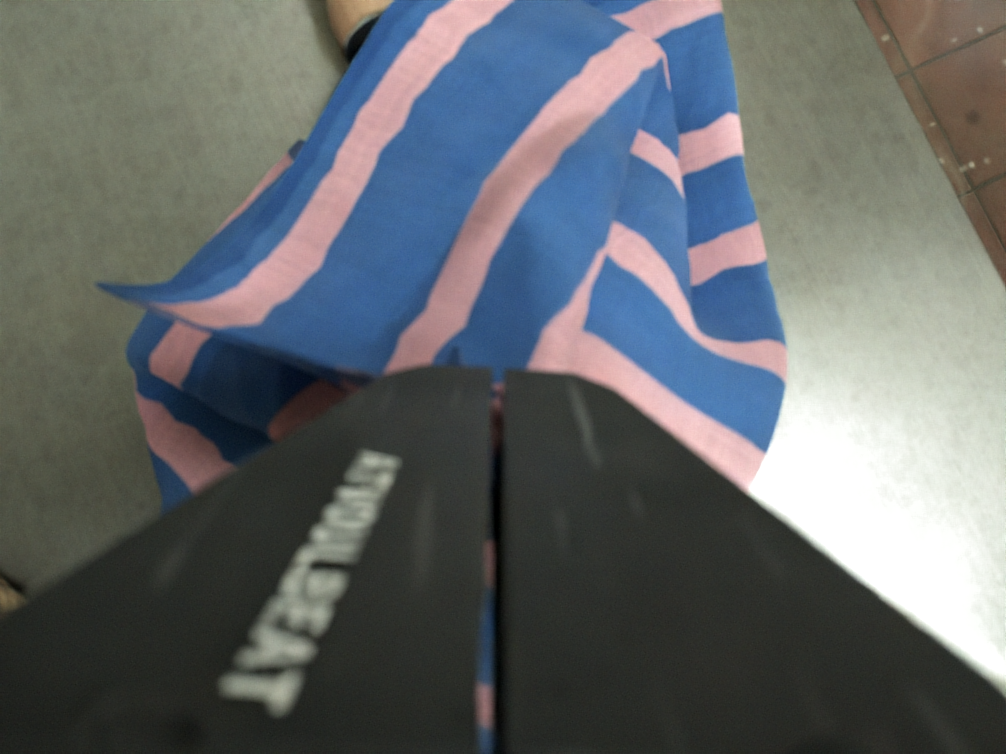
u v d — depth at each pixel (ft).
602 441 0.263
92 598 0.166
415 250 0.463
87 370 0.588
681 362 0.451
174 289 0.436
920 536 0.609
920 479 0.614
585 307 0.405
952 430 0.619
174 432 0.570
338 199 0.496
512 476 0.232
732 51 0.640
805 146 0.635
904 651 0.166
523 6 0.547
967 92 3.474
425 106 0.501
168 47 0.615
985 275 0.633
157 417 0.579
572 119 0.467
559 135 0.460
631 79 0.504
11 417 0.582
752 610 0.176
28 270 0.593
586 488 0.229
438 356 0.413
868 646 0.167
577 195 0.436
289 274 0.477
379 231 0.479
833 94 0.641
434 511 0.210
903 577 0.606
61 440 0.582
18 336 0.588
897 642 0.169
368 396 0.291
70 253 0.595
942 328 0.627
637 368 0.432
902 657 0.164
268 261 0.482
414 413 0.277
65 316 0.591
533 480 0.231
